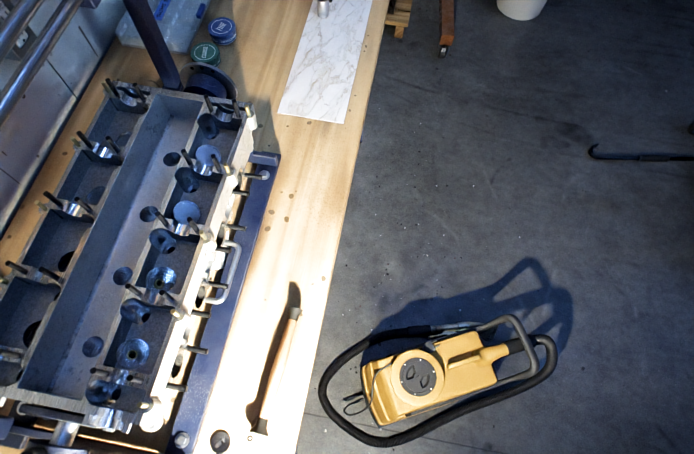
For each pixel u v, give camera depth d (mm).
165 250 623
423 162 2030
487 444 1544
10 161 864
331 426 1555
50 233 598
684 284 1813
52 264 589
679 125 2159
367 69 1067
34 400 490
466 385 1302
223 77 741
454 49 2333
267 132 981
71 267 556
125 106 685
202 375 752
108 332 571
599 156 2039
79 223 615
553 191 1983
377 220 1899
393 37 2357
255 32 1109
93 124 649
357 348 1636
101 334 570
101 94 1014
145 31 864
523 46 2355
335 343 1676
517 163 2041
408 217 1909
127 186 636
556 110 2178
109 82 647
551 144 2091
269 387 735
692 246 1887
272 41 1097
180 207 612
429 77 2246
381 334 1662
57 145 952
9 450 707
